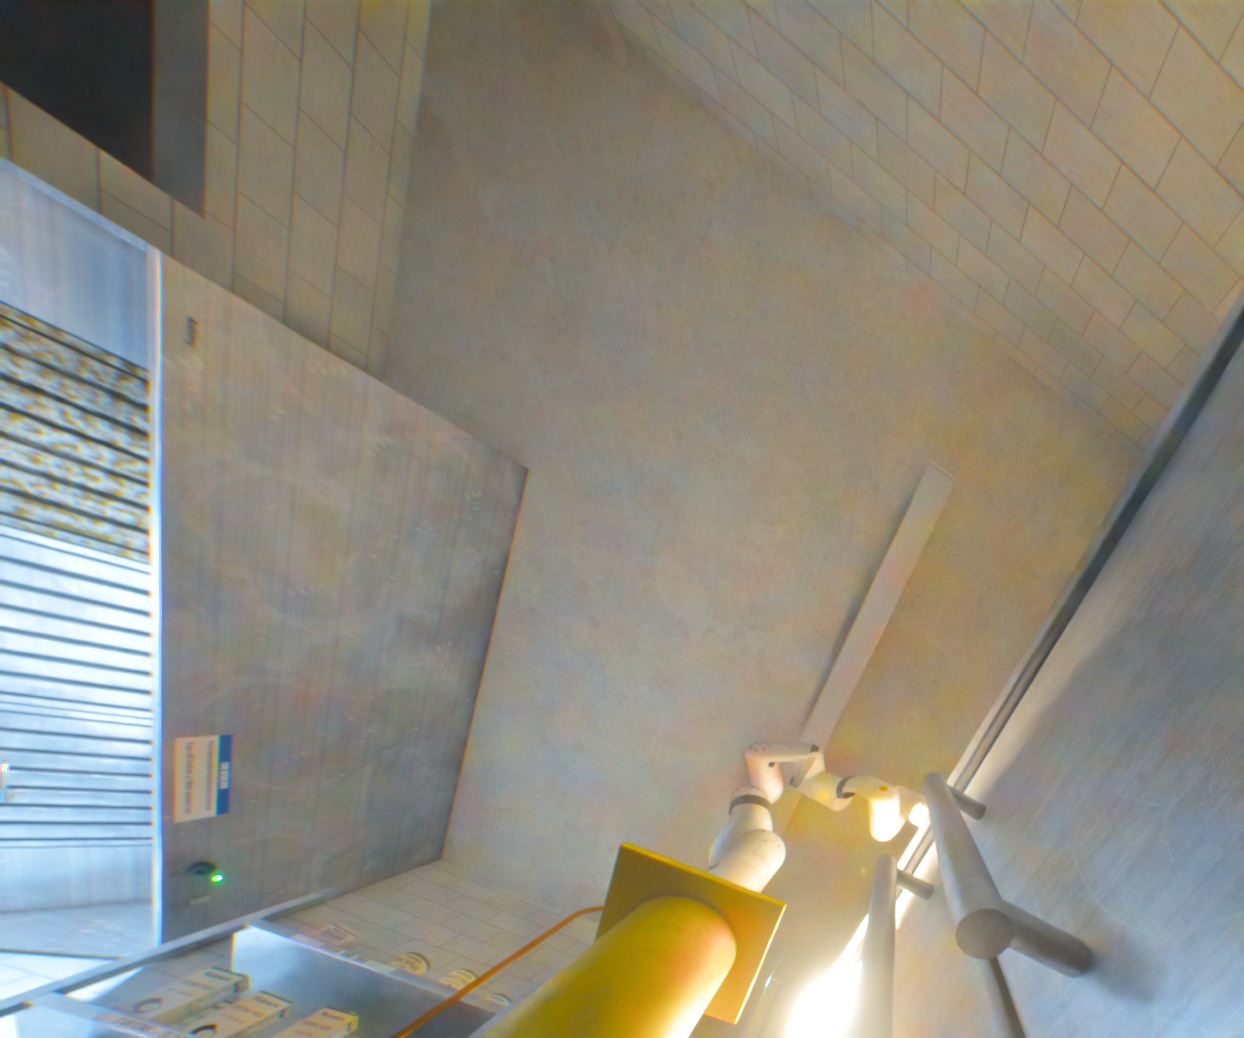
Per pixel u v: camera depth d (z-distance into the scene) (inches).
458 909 75.48
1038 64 33.69
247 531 41.27
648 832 81.59
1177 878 4.77
